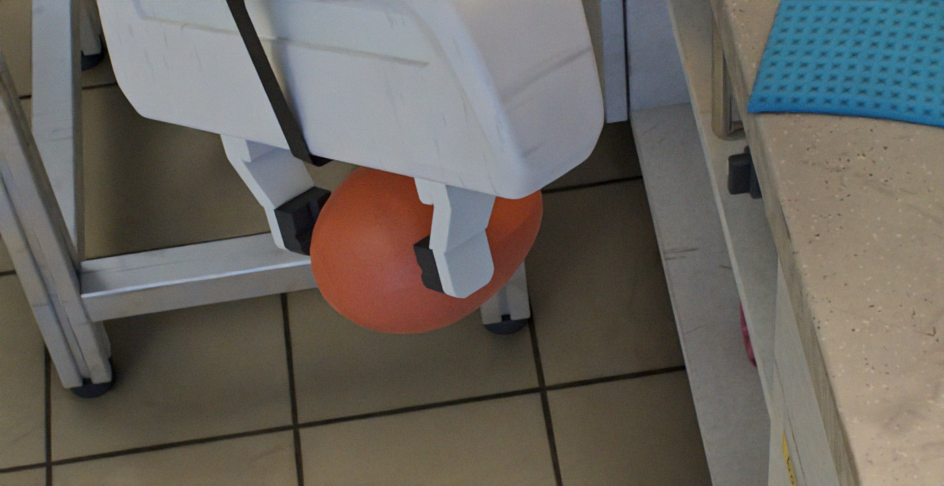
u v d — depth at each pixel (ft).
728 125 3.911
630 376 5.954
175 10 2.315
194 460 5.916
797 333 3.198
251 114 2.281
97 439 5.985
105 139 6.639
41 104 6.131
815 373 2.541
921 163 2.636
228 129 2.331
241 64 2.253
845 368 2.470
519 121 1.982
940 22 2.759
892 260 2.554
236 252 5.753
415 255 2.235
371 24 2.073
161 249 5.787
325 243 2.302
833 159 2.652
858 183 2.627
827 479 3.124
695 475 5.749
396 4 2.000
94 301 5.734
